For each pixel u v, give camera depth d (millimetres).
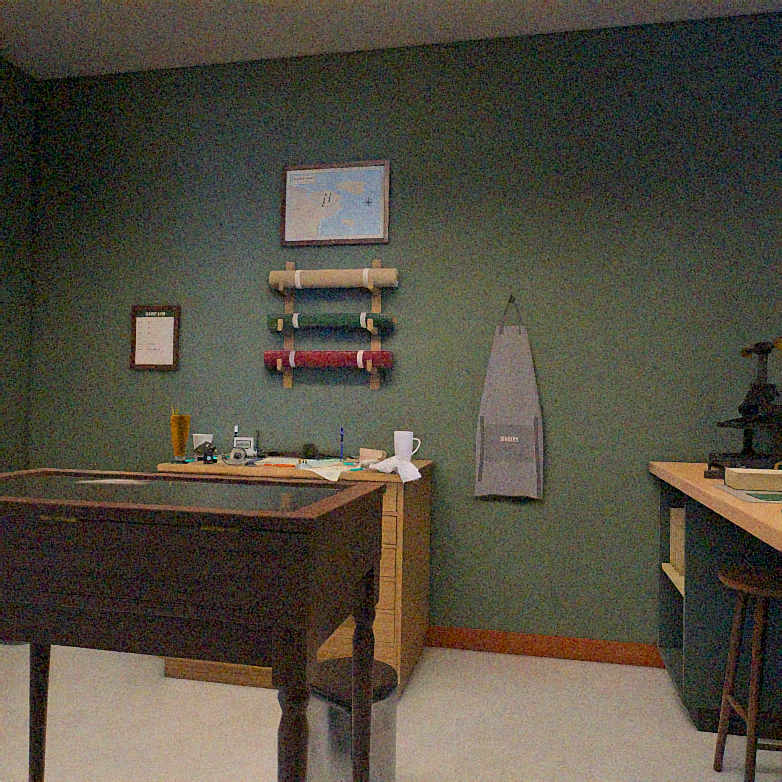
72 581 1199
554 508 3183
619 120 3159
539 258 3222
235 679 2798
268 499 1360
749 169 3038
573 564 3159
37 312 3788
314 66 3478
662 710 2639
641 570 3097
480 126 3294
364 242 3380
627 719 2557
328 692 1909
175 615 1156
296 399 3460
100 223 3717
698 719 2474
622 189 3150
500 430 3202
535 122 3239
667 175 3110
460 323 3293
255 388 3507
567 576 3164
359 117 3422
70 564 1200
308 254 3463
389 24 3187
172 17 3162
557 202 3210
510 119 3264
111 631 1205
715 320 3054
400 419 3345
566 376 3184
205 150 3595
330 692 1906
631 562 3106
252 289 3523
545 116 3230
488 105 3288
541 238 3222
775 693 2414
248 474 2759
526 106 3250
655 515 3089
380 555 1600
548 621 3177
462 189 3305
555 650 3161
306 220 3456
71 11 3129
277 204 3504
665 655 2914
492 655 3185
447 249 3314
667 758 2278
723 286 3050
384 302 3375
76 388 3726
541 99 3236
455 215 3310
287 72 3508
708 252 3066
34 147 3804
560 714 2588
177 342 3584
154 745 2300
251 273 3526
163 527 1164
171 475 1693
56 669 2925
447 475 3291
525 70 3254
